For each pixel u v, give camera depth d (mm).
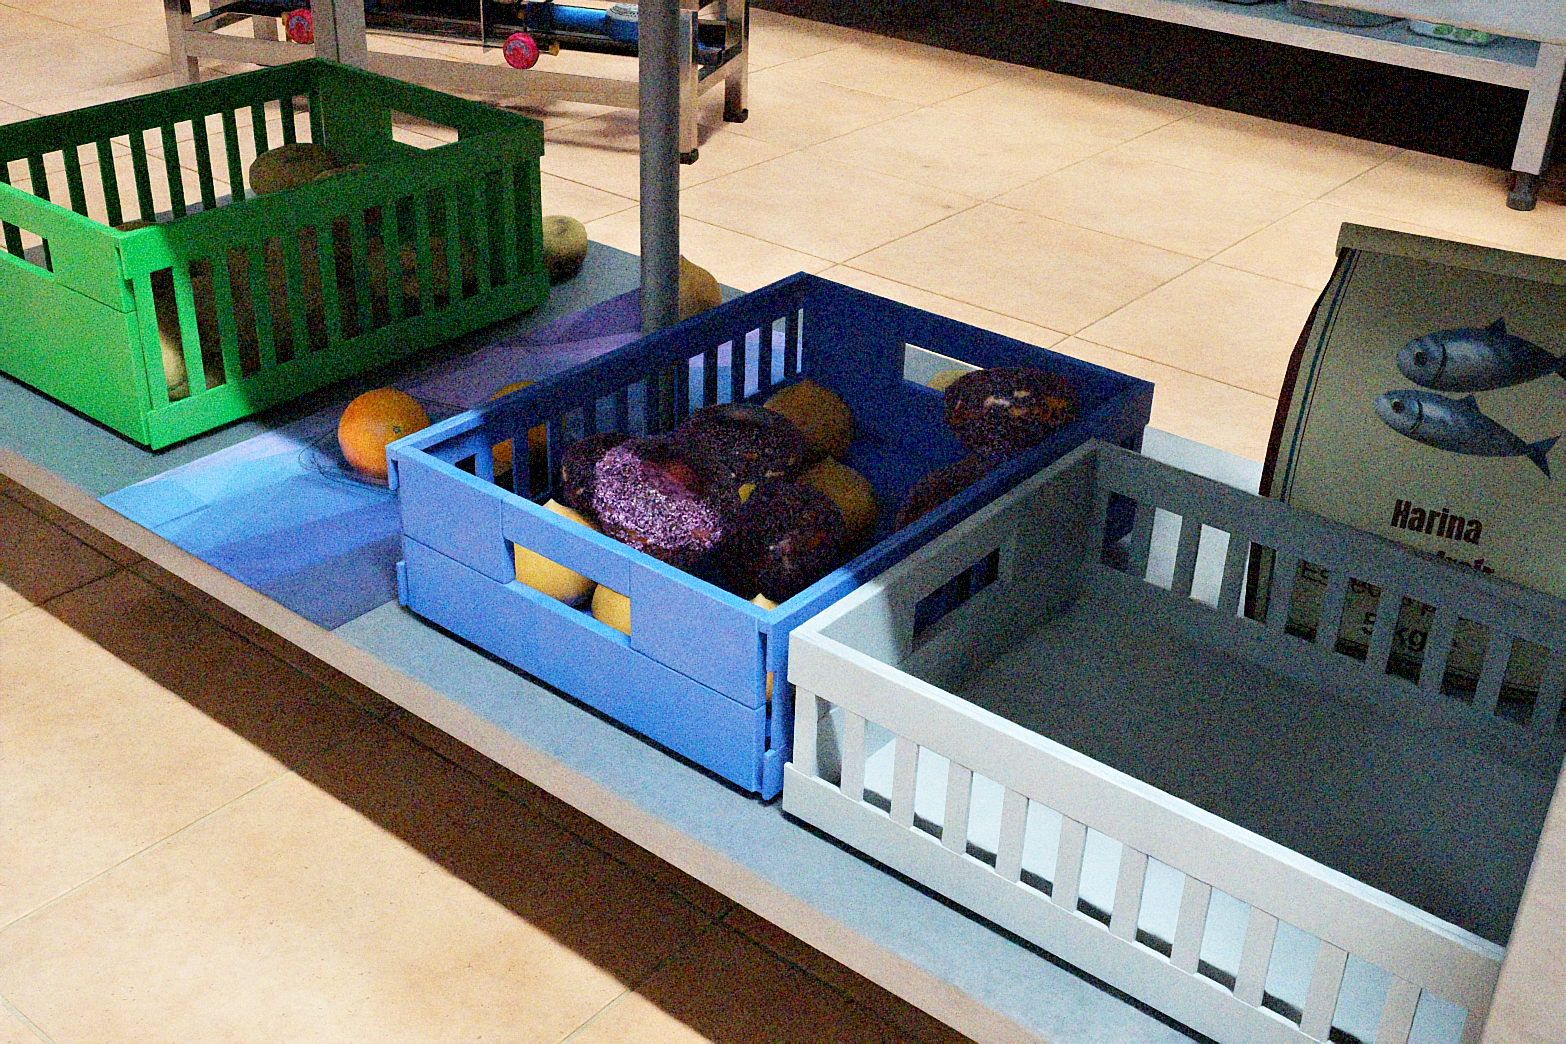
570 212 2380
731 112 2773
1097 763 786
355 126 1617
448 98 1521
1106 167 2629
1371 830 922
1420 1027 798
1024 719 1002
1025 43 3295
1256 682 1042
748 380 1426
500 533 1000
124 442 1298
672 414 1271
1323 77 3137
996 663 1052
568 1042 1057
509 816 1243
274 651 1419
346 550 1167
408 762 1294
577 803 977
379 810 1244
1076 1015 813
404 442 1046
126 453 1283
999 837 832
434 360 1445
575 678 1004
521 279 1509
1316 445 1039
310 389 1366
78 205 1485
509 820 1239
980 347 1224
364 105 1598
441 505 1027
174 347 1321
